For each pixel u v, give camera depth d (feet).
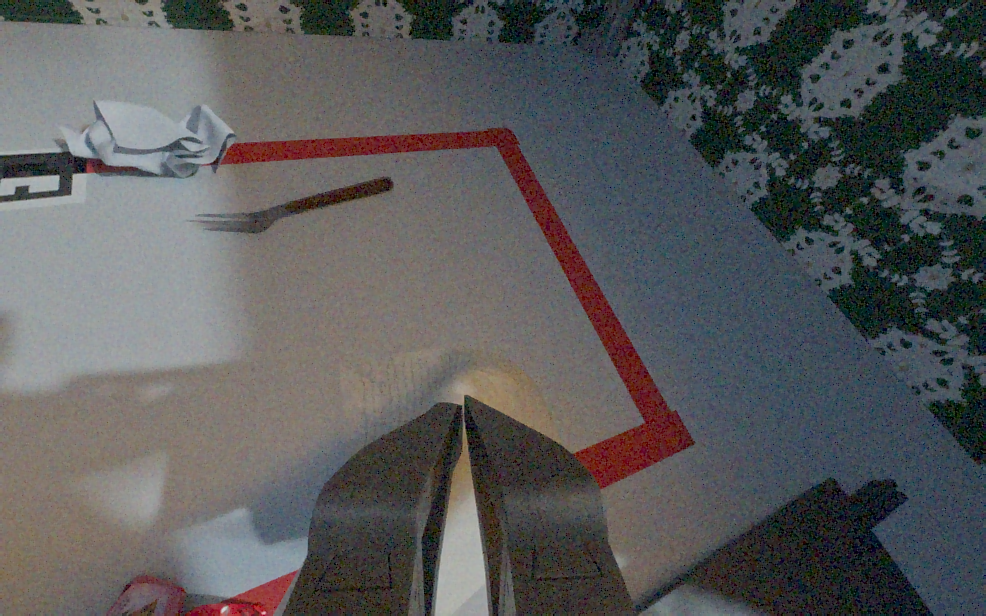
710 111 1.934
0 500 0.745
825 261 1.626
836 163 1.513
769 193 1.768
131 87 1.382
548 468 0.242
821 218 1.603
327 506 0.207
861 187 1.460
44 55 1.370
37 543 0.726
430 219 1.372
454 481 0.473
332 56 1.757
